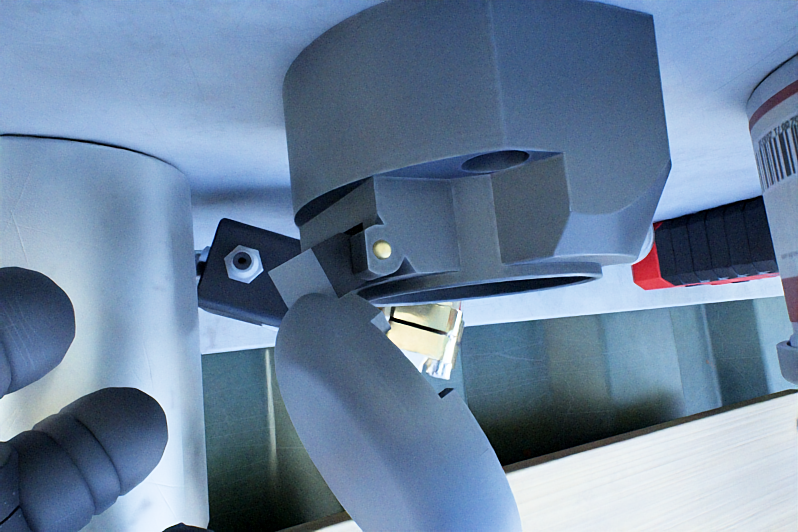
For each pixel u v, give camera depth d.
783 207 0.138
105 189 0.134
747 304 0.665
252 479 0.378
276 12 0.091
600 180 0.092
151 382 0.136
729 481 0.474
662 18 0.107
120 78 0.107
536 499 0.364
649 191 0.097
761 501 0.492
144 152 0.146
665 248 0.341
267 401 0.390
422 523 0.083
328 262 0.091
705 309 0.681
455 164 0.089
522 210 0.093
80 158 0.132
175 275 0.149
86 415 0.105
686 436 0.454
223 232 0.175
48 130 0.127
